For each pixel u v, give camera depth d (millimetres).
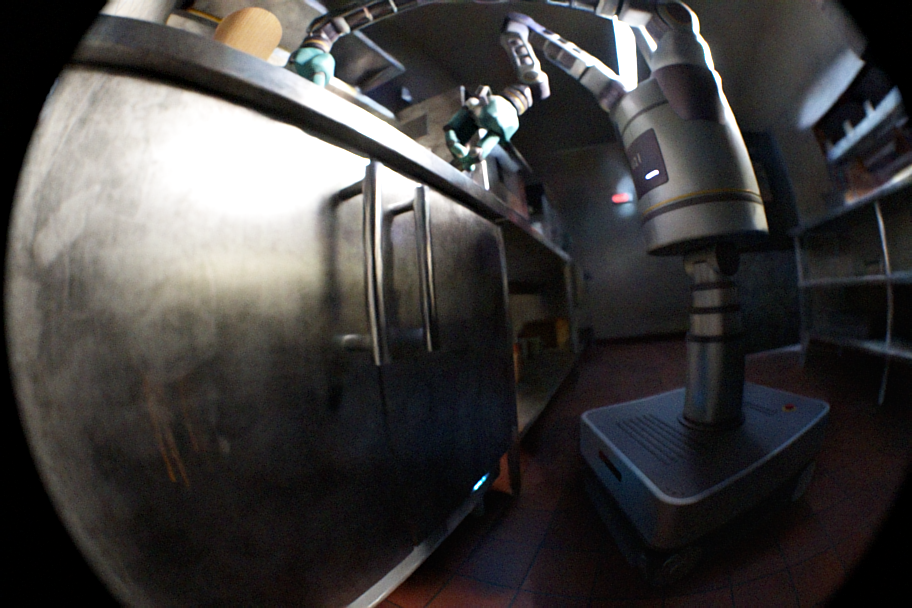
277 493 203
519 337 1991
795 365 1194
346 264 333
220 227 192
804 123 969
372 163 301
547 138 3445
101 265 87
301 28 666
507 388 752
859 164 526
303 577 184
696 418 557
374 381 355
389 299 397
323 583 201
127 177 100
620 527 469
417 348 442
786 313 1572
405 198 445
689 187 486
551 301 3921
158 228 136
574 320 2117
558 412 1579
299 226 274
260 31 184
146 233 125
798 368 1128
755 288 1708
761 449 350
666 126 498
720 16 949
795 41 540
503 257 855
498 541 615
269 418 219
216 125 172
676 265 3185
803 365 1120
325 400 284
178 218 153
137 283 119
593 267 3672
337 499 265
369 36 1248
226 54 141
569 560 498
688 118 455
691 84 415
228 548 130
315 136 287
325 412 281
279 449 220
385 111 978
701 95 413
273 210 244
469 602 398
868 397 388
